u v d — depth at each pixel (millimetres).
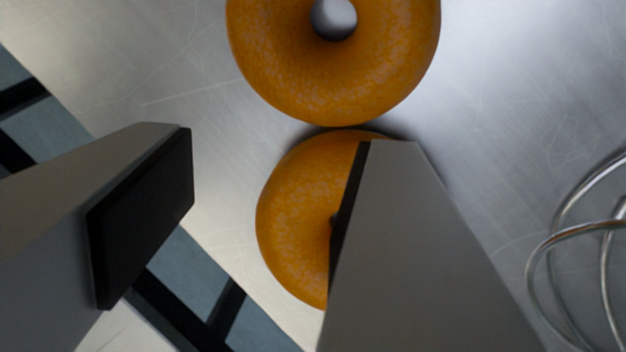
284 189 308
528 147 321
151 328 436
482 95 315
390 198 80
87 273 79
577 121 312
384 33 272
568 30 297
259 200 321
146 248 91
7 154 437
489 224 339
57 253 72
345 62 283
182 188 104
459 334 54
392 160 92
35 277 68
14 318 65
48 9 337
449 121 323
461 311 57
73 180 82
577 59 301
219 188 359
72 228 75
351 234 70
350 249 67
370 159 92
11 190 79
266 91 292
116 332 442
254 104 337
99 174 85
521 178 327
